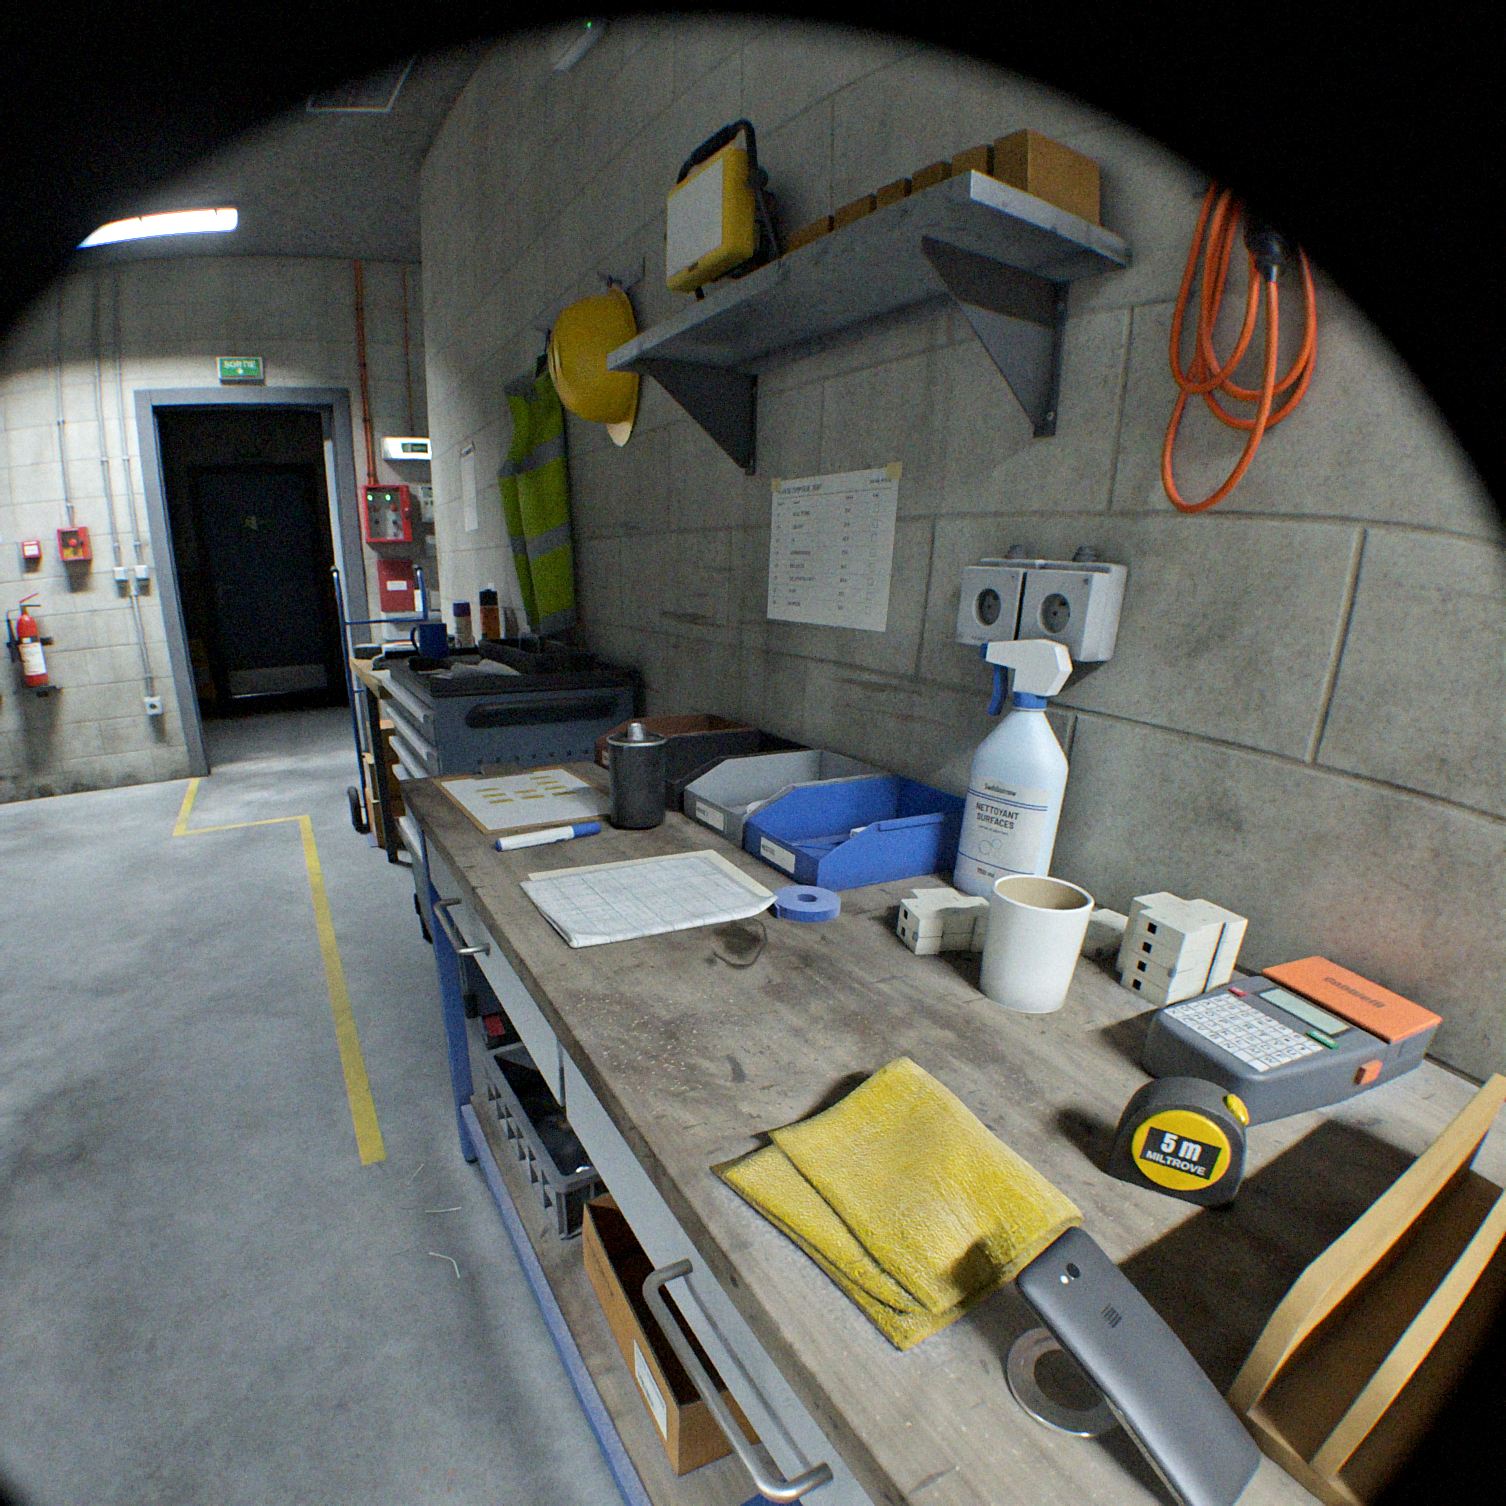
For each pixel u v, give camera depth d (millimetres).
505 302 2171
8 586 3669
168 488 6474
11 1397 1023
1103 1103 524
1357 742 579
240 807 3920
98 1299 1224
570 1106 732
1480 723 491
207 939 2519
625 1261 1164
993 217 624
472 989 1843
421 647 2034
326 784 4336
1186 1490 268
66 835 3511
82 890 2889
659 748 1016
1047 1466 298
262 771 4618
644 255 1422
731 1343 480
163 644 4154
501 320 2227
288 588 7276
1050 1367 341
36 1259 1284
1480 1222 383
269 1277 1306
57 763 4100
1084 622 731
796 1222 409
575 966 697
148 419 3692
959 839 923
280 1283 1296
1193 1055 513
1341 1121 498
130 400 3622
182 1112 1705
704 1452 869
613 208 1493
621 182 1442
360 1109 1746
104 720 4145
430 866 1287
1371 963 597
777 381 1151
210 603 6992
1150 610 720
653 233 1376
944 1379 338
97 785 4244
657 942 744
